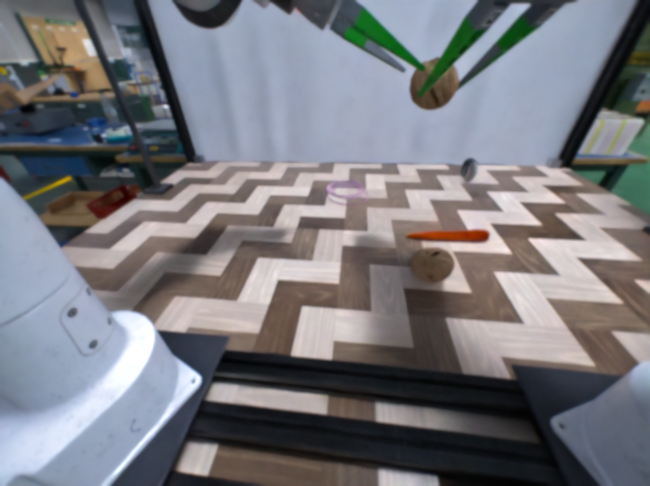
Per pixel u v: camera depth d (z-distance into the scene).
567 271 0.476
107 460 0.225
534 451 0.245
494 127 0.844
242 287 0.468
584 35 0.689
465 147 0.880
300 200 0.733
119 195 2.171
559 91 0.763
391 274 0.483
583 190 0.729
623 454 0.208
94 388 0.220
